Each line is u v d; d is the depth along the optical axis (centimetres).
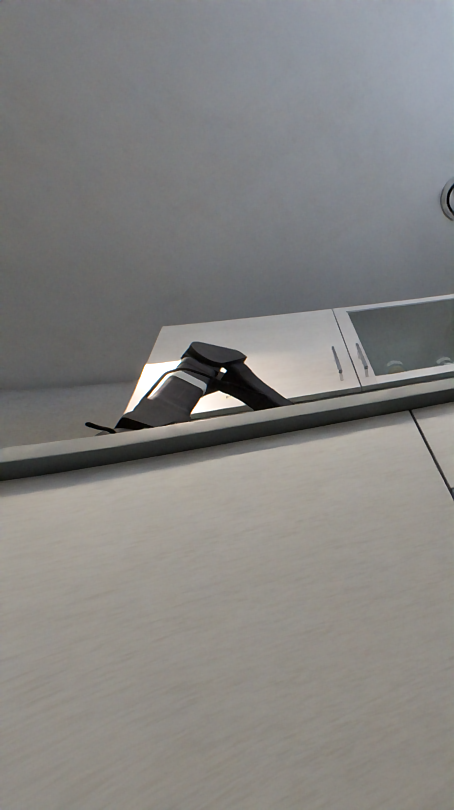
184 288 182.7
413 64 167.9
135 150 159.6
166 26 150.7
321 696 31.3
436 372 133.1
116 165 160.4
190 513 45.6
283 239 183.4
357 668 32.7
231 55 155.0
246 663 33.3
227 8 151.7
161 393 71.2
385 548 41.4
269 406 93.4
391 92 169.5
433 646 33.9
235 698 31.5
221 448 54.2
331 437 55.7
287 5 154.1
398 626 35.2
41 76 151.4
